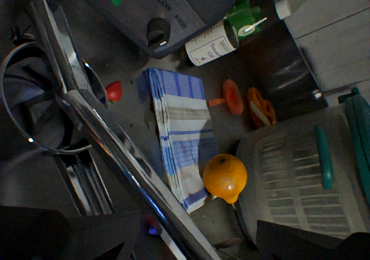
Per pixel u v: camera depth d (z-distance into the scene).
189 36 0.402
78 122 0.204
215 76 0.658
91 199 0.237
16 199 0.254
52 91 0.237
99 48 0.377
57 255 0.066
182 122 0.477
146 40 0.404
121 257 0.106
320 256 0.073
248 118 0.769
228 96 0.662
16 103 0.262
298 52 0.776
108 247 0.094
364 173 0.431
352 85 0.936
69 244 0.070
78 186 0.236
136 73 0.427
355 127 0.464
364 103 0.519
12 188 0.253
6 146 0.225
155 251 0.375
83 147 0.236
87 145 0.240
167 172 0.422
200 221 0.473
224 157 0.454
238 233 0.571
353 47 0.786
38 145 0.206
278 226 0.106
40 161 0.278
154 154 0.417
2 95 0.194
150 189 0.182
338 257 0.066
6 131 0.208
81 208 0.215
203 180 0.462
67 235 0.069
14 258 0.053
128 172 0.186
